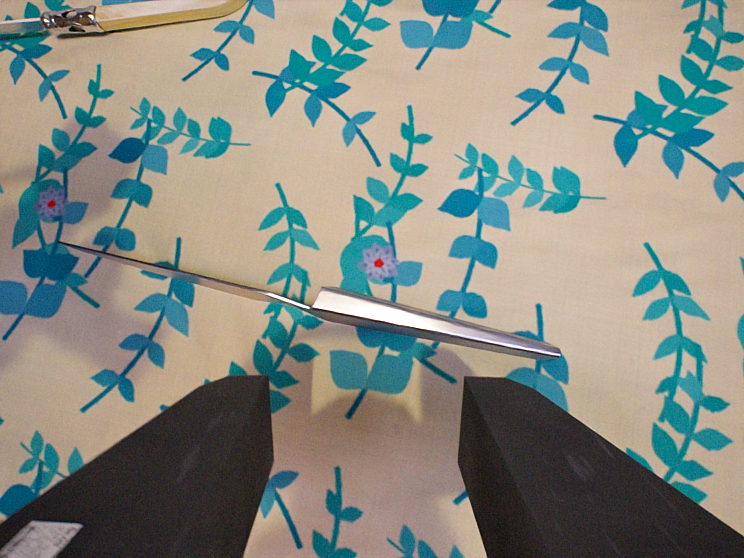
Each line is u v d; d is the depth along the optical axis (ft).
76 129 0.708
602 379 0.561
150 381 0.614
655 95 0.631
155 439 0.235
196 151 0.680
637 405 0.551
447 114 0.654
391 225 0.628
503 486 0.220
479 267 0.604
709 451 0.534
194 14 0.712
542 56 0.659
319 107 0.676
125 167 0.686
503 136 0.639
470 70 0.665
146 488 0.199
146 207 0.669
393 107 0.665
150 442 0.233
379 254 0.621
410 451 0.565
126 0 0.751
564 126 0.634
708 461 0.532
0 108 0.730
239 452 0.239
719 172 0.600
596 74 0.646
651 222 0.595
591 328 0.575
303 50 0.699
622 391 0.556
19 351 0.640
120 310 0.639
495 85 0.657
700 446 0.536
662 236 0.590
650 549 0.168
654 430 0.544
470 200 0.624
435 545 0.540
